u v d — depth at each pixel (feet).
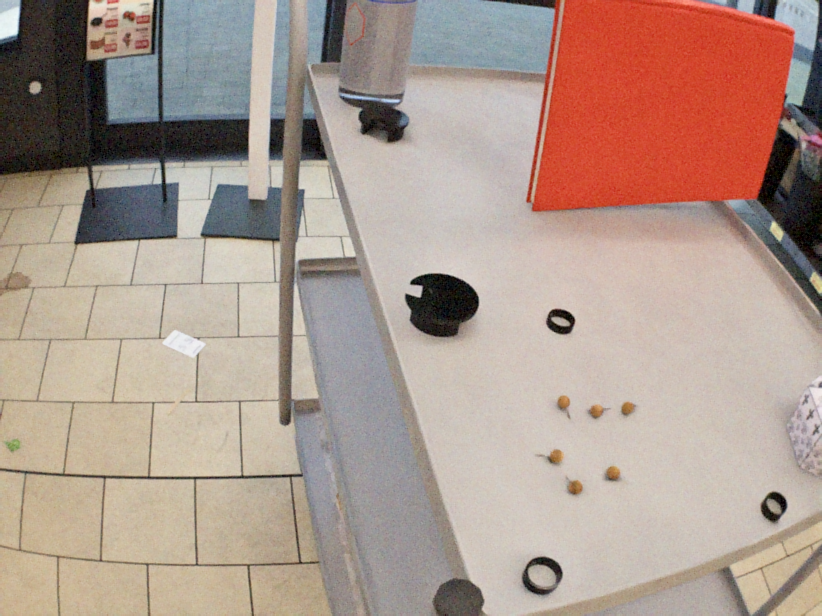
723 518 1.441
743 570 4.507
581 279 2.083
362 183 2.339
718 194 2.491
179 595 3.944
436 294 1.824
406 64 2.733
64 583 3.770
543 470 1.513
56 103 6.970
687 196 2.461
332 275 3.695
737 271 2.259
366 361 3.245
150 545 4.187
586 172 2.287
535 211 2.349
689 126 2.250
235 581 4.109
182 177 7.637
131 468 4.635
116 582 3.901
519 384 1.711
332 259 3.710
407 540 2.541
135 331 5.690
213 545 4.288
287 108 3.037
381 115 2.608
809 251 7.364
